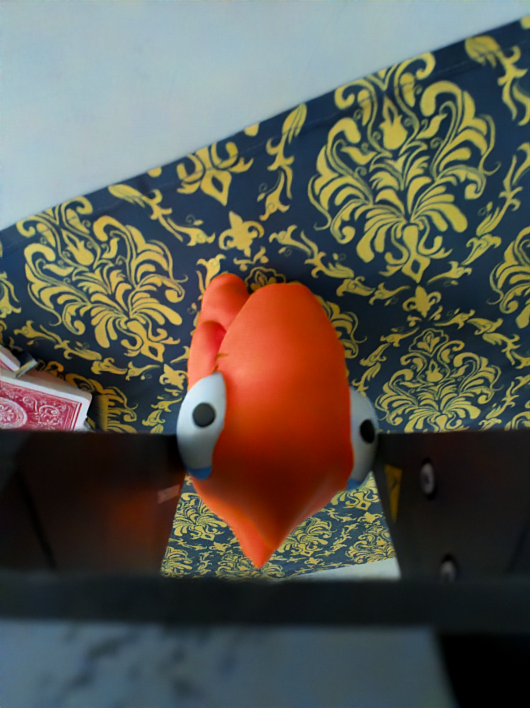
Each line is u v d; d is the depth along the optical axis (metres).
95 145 0.166
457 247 0.199
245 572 0.449
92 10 0.137
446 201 0.184
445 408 0.278
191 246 0.195
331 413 0.117
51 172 0.172
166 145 0.167
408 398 0.270
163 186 0.176
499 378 0.260
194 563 0.430
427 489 0.084
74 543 0.062
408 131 0.165
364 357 0.245
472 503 0.065
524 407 0.280
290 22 0.141
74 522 0.062
